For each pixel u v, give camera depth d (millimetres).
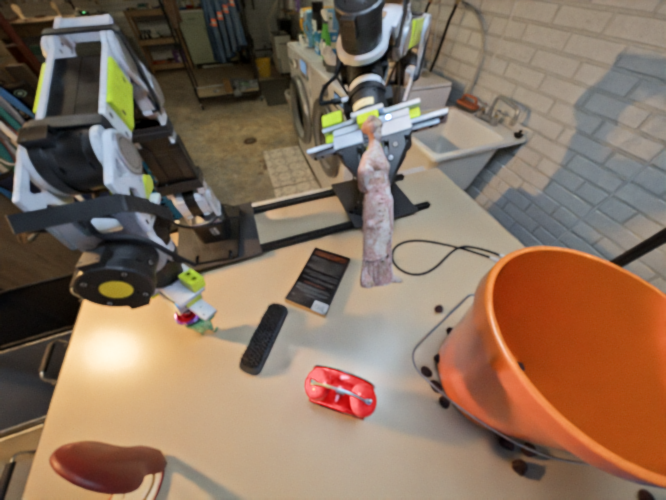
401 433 415
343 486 372
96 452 288
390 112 314
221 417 428
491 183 1499
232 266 639
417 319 547
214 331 518
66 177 213
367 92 321
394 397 450
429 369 465
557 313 393
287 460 392
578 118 1012
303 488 370
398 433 415
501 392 275
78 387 456
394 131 303
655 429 260
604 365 344
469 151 1124
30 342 705
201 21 4249
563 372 399
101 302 228
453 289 597
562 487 370
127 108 271
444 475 380
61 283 855
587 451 199
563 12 958
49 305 915
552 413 210
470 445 404
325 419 428
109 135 218
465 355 342
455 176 1297
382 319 547
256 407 439
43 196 210
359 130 322
